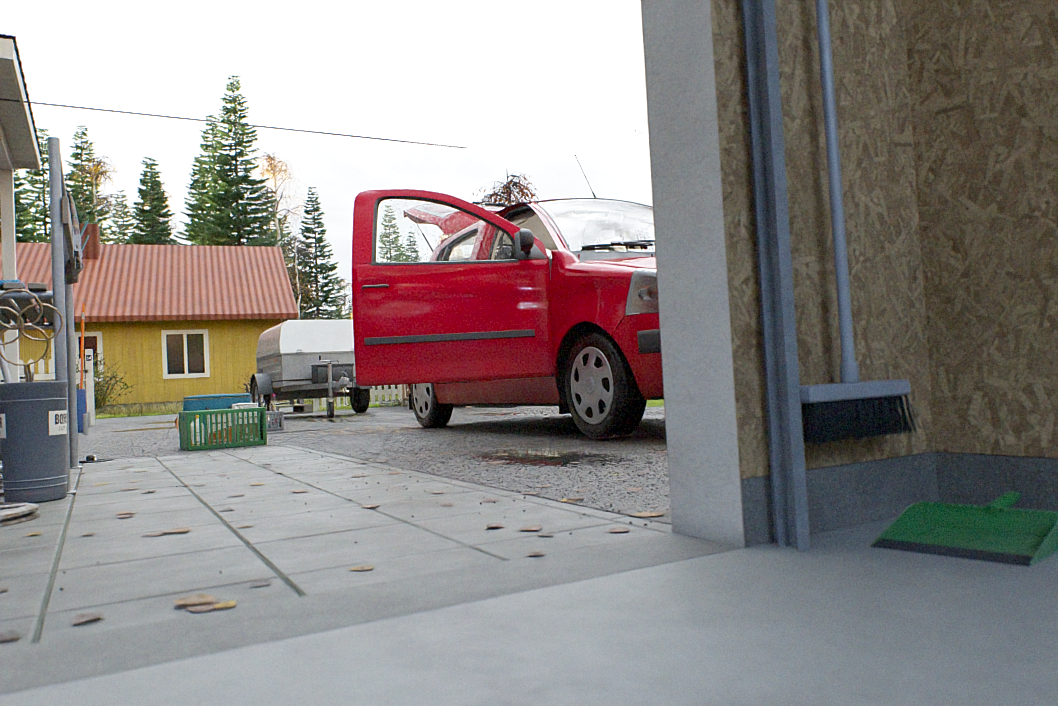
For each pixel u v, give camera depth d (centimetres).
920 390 165.8
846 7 161.5
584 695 78.7
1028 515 136.5
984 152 155.9
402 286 427.0
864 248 159.9
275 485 277.2
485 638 97.9
